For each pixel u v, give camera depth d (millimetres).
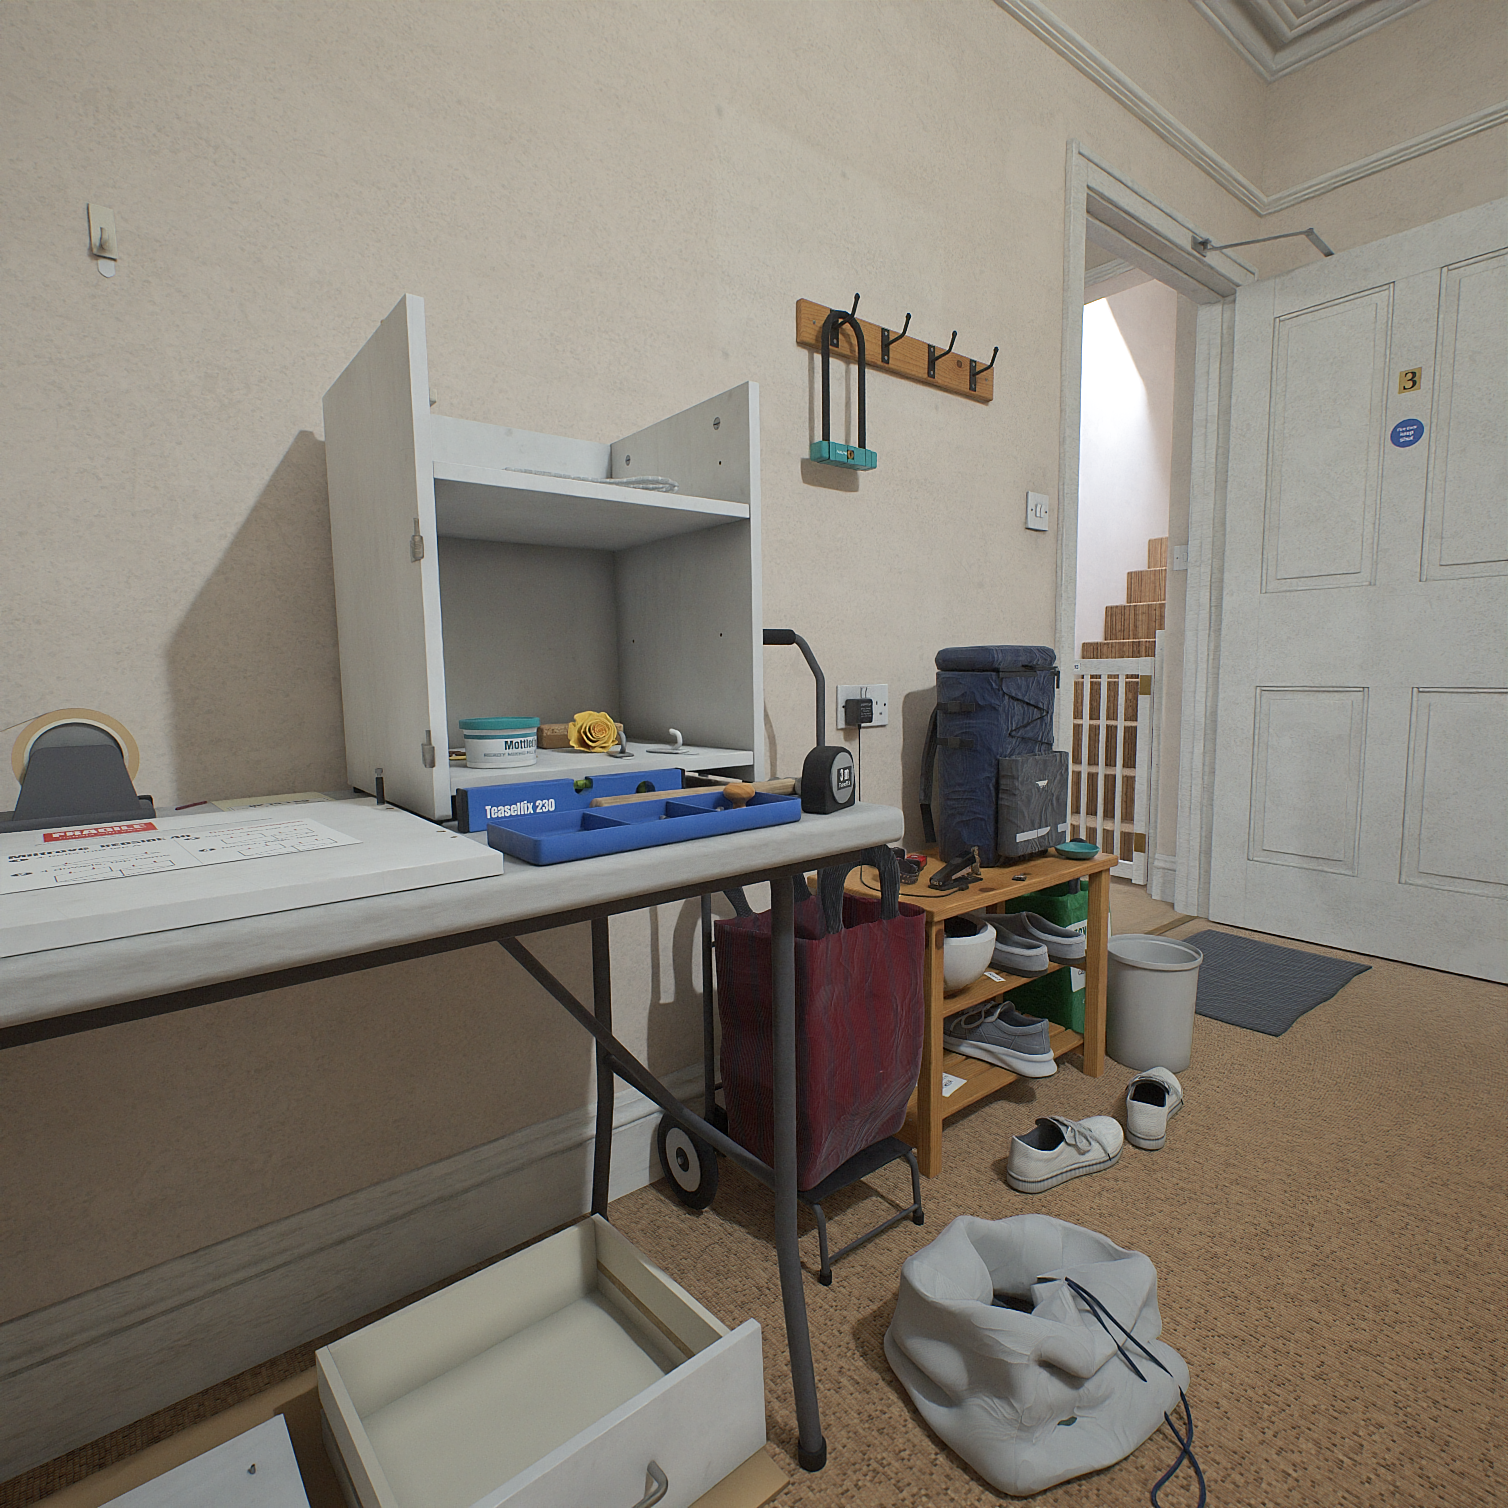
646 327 1333
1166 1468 912
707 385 1413
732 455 1008
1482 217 2151
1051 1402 901
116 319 921
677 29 1328
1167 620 3026
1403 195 2411
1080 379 2091
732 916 1532
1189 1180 1419
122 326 925
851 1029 1232
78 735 779
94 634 929
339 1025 1120
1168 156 2306
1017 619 2021
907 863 1570
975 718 1605
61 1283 953
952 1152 1511
